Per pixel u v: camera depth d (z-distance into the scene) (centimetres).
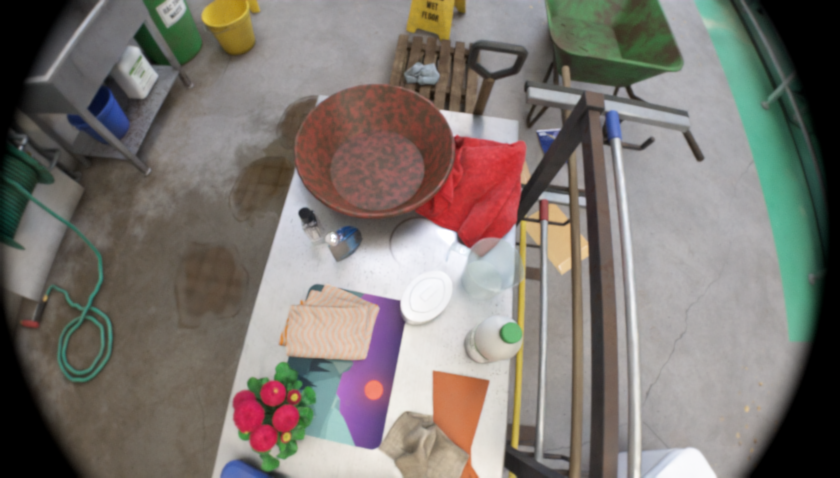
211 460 135.3
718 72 232.4
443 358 79.0
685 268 173.9
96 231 171.1
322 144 94.7
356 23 232.5
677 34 245.4
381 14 236.8
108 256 166.3
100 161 187.2
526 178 190.3
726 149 205.0
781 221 187.1
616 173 72.6
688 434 143.6
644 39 167.9
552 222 118.4
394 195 93.7
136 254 167.4
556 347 157.8
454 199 90.3
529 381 152.0
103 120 158.8
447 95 207.7
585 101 67.5
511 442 111.2
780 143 210.9
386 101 96.8
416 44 215.1
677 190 191.6
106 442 134.1
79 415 137.2
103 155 171.2
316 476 69.2
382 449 70.7
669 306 166.1
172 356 150.3
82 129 155.3
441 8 211.8
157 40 173.8
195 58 218.0
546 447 141.9
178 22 193.0
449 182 88.1
